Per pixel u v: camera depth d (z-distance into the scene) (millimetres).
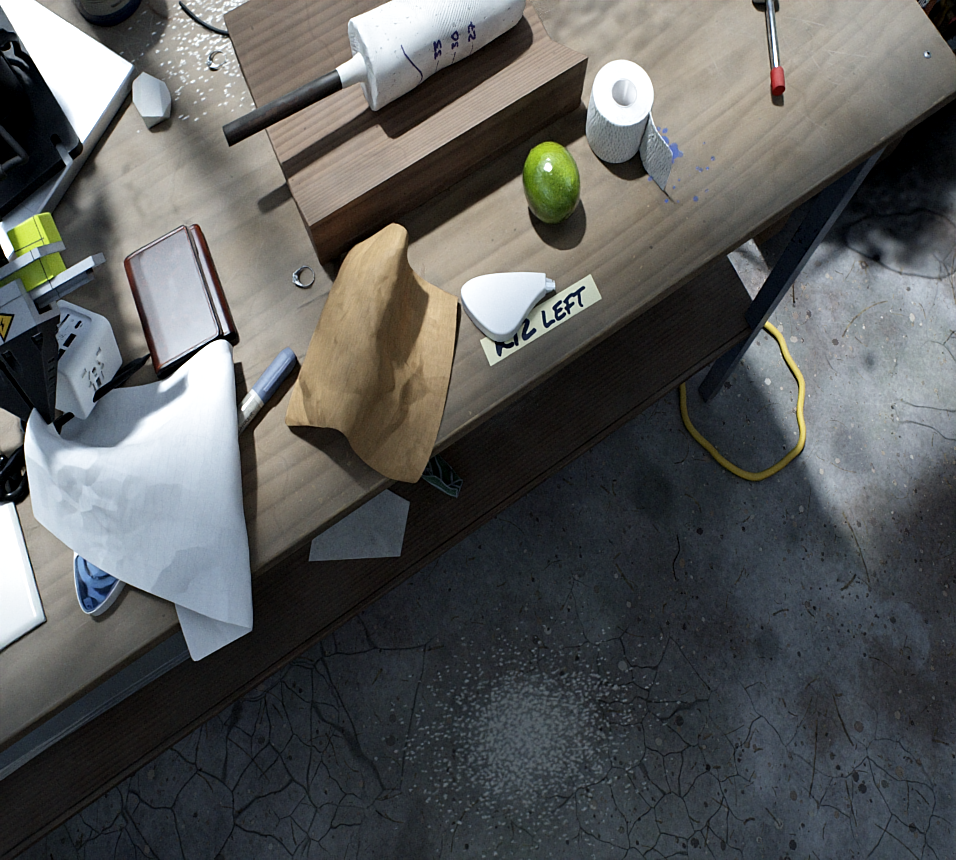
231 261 748
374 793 1370
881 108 800
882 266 1659
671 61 815
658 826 1359
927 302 1637
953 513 1514
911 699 1419
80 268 584
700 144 787
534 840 1351
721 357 1437
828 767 1387
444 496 1224
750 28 827
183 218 760
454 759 1386
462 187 772
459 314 734
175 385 697
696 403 1572
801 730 1404
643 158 774
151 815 1358
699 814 1365
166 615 657
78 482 614
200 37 819
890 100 803
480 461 1240
